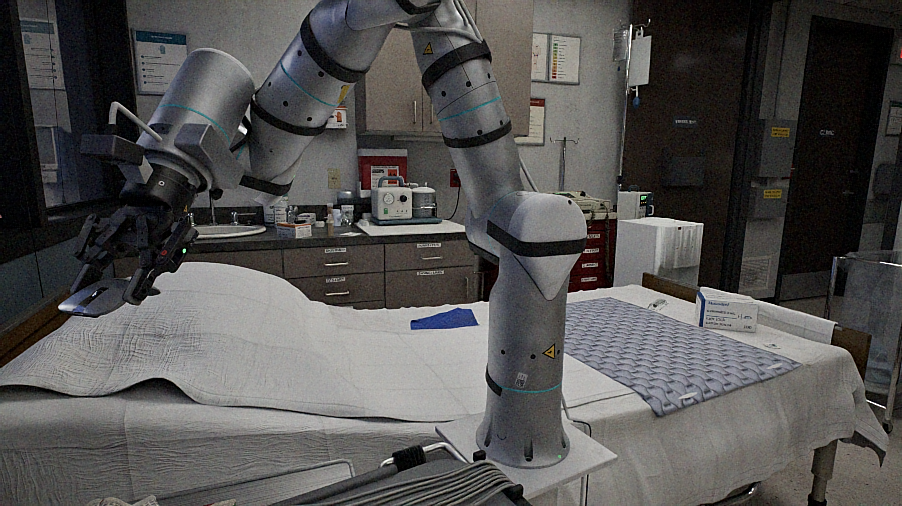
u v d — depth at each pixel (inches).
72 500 27.45
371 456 34.76
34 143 51.39
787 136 147.95
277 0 96.85
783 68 144.91
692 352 55.66
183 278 42.12
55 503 27.18
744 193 139.62
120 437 28.34
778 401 51.48
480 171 28.50
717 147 134.04
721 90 131.09
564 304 28.83
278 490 27.18
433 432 36.42
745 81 134.50
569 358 53.89
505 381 29.07
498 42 101.02
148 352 33.94
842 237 177.26
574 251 27.31
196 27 92.81
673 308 73.46
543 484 27.42
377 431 34.79
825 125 163.90
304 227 84.42
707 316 64.53
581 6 120.56
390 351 52.16
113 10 86.31
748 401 49.82
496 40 100.79
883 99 166.78
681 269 97.94
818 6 148.66
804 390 53.36
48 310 44.64
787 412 51.76
